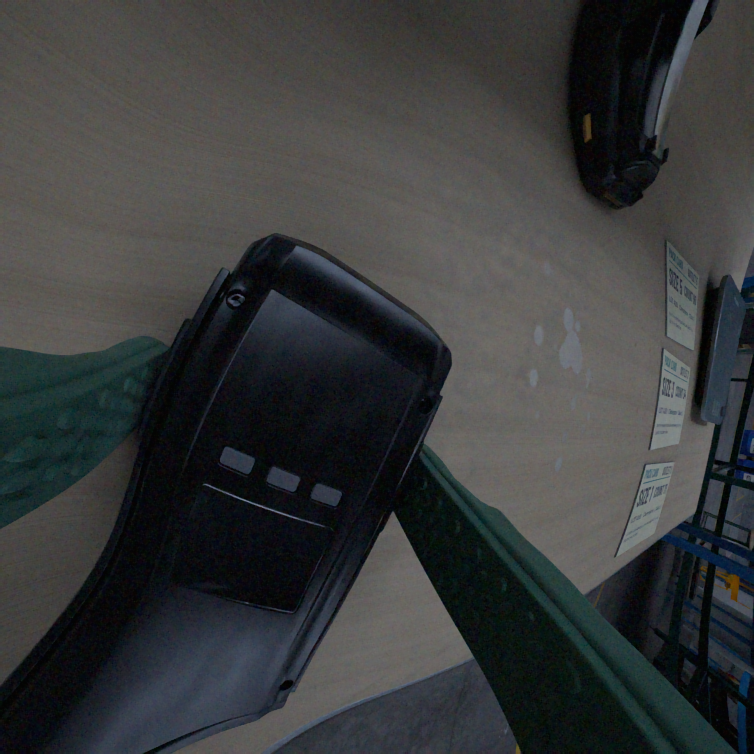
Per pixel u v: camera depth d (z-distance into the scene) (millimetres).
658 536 333
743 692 3655
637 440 226
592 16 136
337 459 63
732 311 344
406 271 111
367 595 118
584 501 188
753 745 3425
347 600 114
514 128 130
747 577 1765
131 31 65
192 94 71
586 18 138
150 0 67
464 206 119
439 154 112
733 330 360
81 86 62
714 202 306
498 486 143
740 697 3176
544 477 160
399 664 132
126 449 75
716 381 337
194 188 76
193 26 70
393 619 126
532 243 139
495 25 119
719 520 3279
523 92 132
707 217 301
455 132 114
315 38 84
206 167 76
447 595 52
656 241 226
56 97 61
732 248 371
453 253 119
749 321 2667
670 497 333
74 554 69
